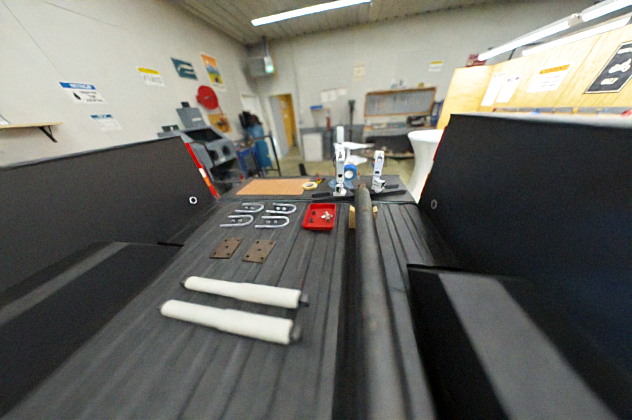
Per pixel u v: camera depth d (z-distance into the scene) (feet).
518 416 0.687
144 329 1.611
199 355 1.406
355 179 4.589
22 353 1.298
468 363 0.946
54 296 1.456
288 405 1.116
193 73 8.767
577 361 0.809
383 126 15.096
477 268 1.735
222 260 2.392
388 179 4.420
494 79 7.230
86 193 2.035
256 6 8.575
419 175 7.247
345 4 8.788
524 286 1.167
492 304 1.086
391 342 0.977
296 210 3.403
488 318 1.018
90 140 5.275
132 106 6.312
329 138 16.977
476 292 1.165
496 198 1.538
